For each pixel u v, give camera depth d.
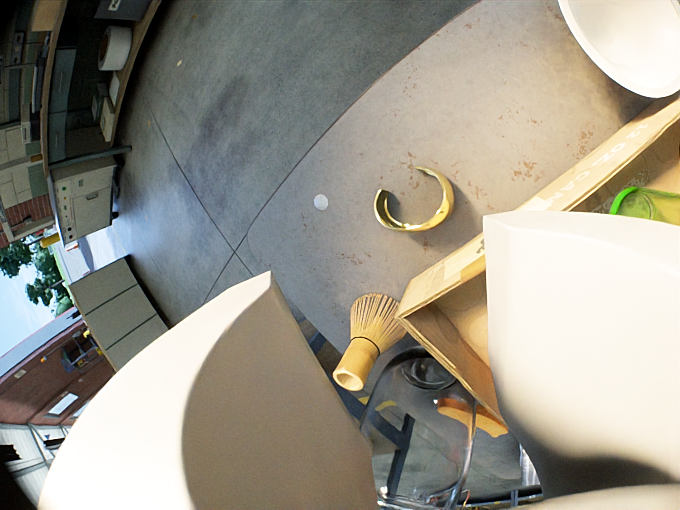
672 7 0.062
